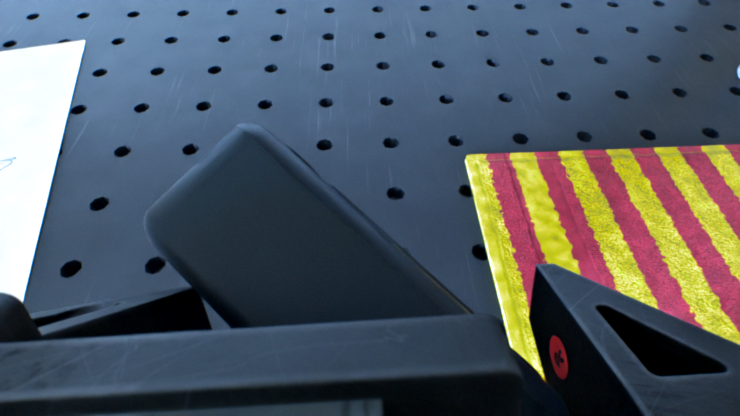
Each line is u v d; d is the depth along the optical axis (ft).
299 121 1.051
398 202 0.898
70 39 1.266
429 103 1.095
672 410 0.179
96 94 1.111
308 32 1.295
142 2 1.400
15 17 1.339
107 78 1.152
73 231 0.850
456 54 1.229
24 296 0.764
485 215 0.864
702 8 1.395
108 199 0.908
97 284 0.779
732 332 0.718
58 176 0.938
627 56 1.227
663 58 1.222
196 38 1.272
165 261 0.809
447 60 1.211
